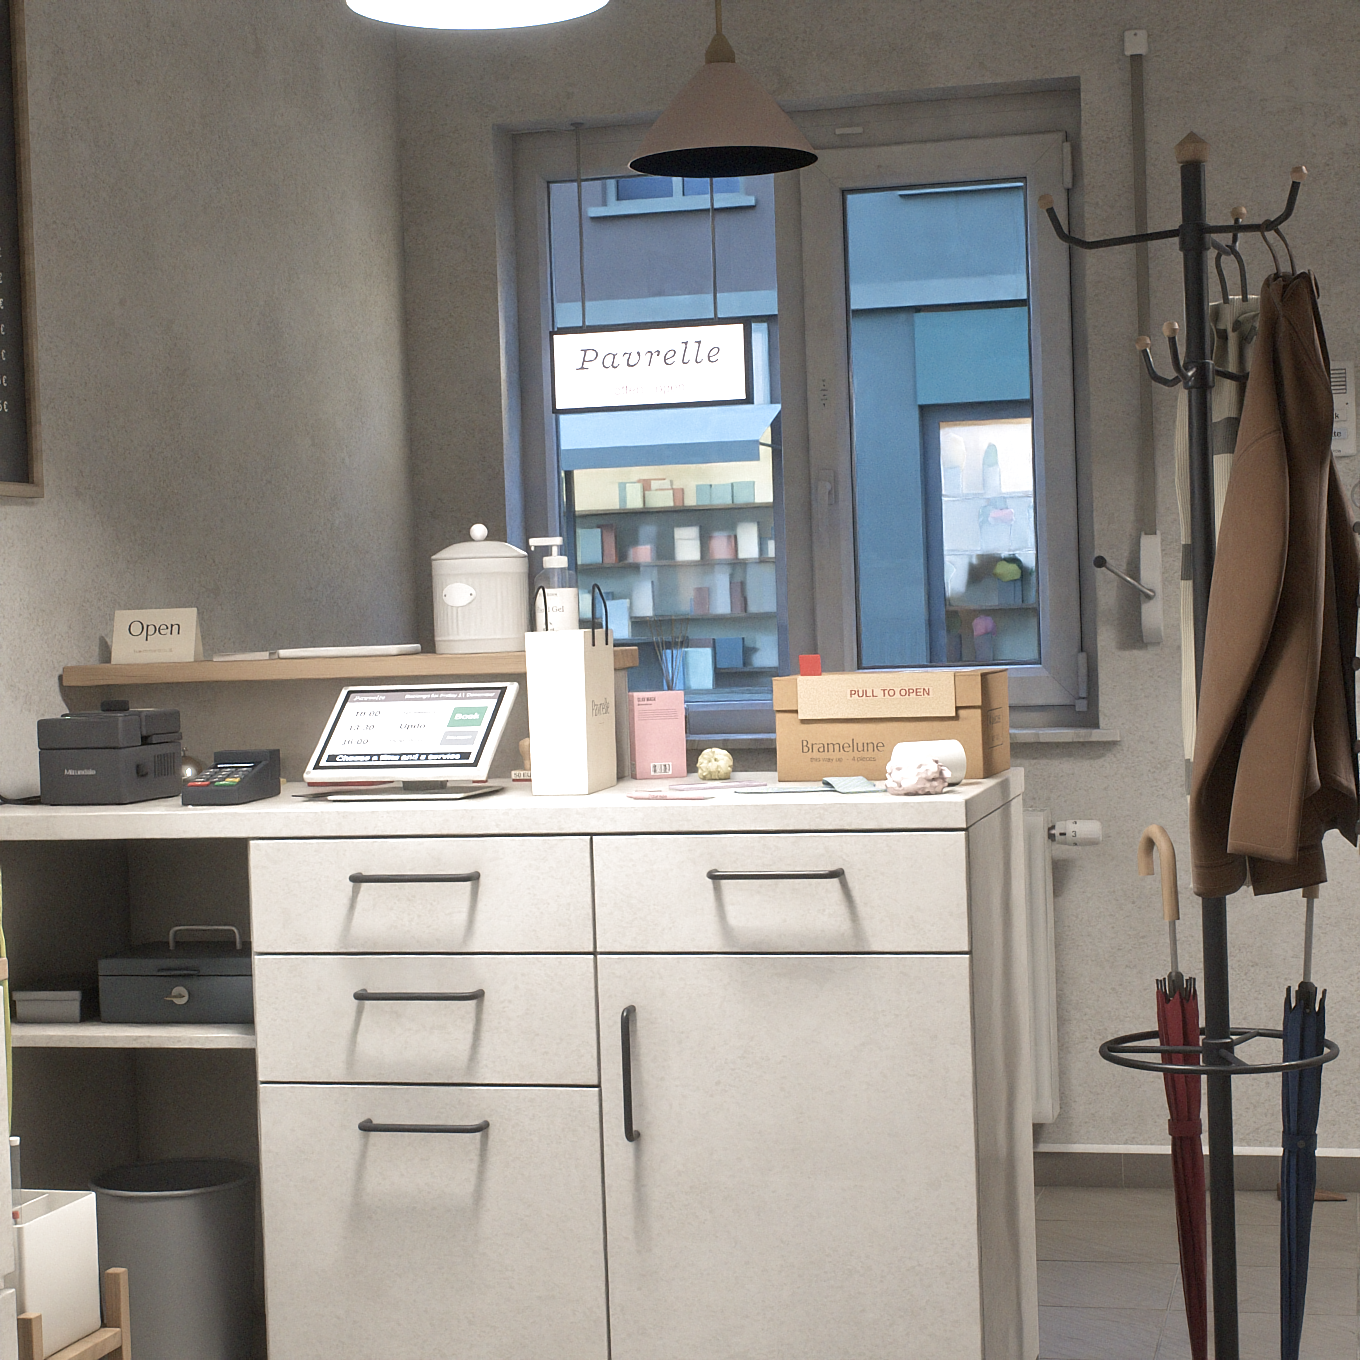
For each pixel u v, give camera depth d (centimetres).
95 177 415.5
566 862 338.9
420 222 549.8
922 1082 328.7
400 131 550.1
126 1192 364.6
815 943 331.3
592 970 338.6
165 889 412.3
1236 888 340.6
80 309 409.4
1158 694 516.5
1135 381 515.4
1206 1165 516.5
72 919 395.2
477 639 384.9
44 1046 360.9
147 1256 364.9
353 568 518.1
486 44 545.0
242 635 465.6
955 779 348.5
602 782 364.0
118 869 410.2
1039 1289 447.0
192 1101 412.5
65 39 406.9
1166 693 516.1
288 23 493.4
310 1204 349.1
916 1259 329.6
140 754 371.0
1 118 385.1
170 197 441.8
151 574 431.1
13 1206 330.2
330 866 346.7
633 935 337.1
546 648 356.0
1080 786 520.8
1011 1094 359.9
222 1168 385.3
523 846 340.2
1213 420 363.2
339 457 512.5
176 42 445.7
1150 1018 519.1
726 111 405.3
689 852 334.9
